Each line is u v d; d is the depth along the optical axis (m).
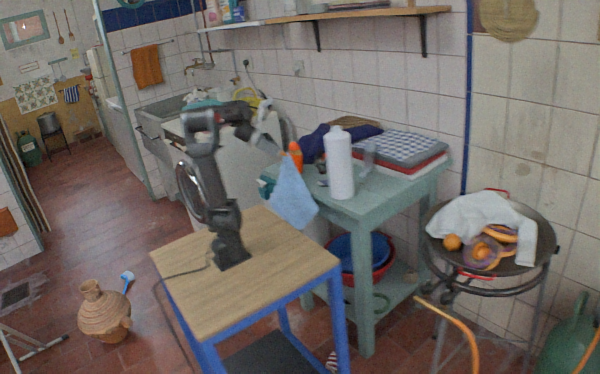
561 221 1.150
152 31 2.824
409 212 1.747
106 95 4.020
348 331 1.746
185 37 3.005
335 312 1.077
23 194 2.732
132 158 3.587
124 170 4.149
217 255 1.008
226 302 0.904
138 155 3.088
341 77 1.752
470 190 1.422
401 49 1.417
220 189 0.933
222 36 2.499
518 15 0.998
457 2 1.148
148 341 1.819
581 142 1.005
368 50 1.555
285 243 1.097
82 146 5.458
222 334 0.845
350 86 1.729
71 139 5.494
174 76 3.069
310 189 1.352
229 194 2.139
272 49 2.100
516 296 1.414
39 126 4.846
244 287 0.946
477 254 0.948
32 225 2.665
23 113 4.886
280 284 0.940
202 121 0.859
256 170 2.209
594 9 0.831
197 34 2.799
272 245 1.097
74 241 2.836
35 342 1.647
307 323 1.826
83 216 3.228
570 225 1.127
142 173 3.250
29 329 1.948
